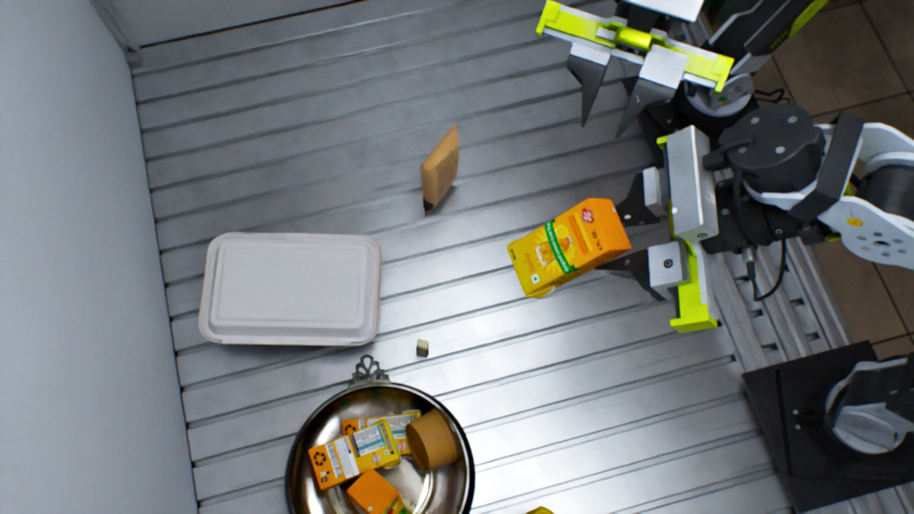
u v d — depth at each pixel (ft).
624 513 3.380
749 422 3.478
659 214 2.325
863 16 7.025
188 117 3.997
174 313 3.639
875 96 6.741
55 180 2.680
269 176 3.885
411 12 4.228
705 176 1.988
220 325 3.410
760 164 1.860
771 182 1.889
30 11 2.861
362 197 3.847
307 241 3.598
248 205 3.830
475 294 3.677
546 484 3.382
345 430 3.303
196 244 3.800
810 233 1.981
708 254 2.202
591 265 2.328
